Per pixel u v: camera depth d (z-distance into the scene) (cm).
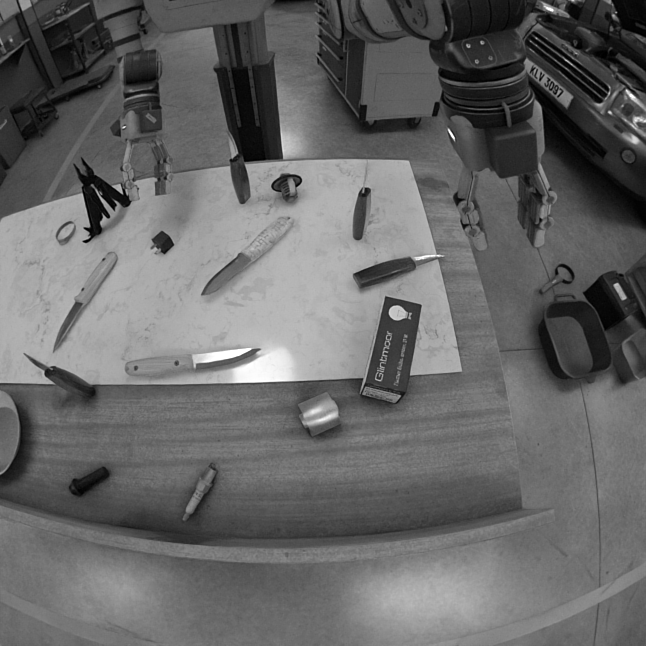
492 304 152.7
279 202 62.7
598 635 87.1
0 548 102.6
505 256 163.8
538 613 97.7
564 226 174.6
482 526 34.7
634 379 127.5
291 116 209.9
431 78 163.6
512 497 42.7
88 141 213.4
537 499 118.1
